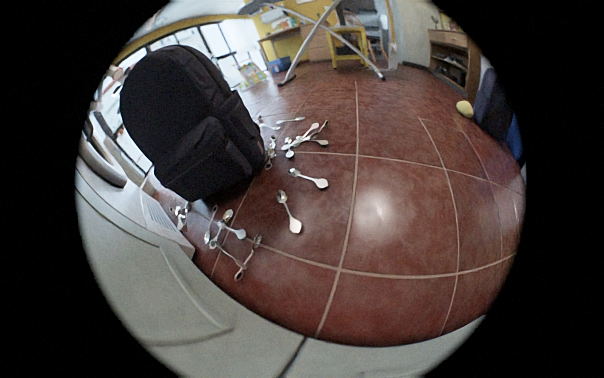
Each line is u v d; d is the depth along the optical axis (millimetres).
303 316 149
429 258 138
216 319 61
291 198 283
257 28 1310
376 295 141
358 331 112
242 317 86
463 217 137
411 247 163
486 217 94
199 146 199
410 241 169
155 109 120
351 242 203
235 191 340
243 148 276
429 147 255
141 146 157
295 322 144
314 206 259
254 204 299
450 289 82
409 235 175
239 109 233
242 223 278
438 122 296
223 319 68
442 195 184
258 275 205
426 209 186
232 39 1683
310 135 374
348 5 1102
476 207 124
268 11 890
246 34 1885
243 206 304
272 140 411
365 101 454
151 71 64
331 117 425
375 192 240
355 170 282
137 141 141
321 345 66
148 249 85
